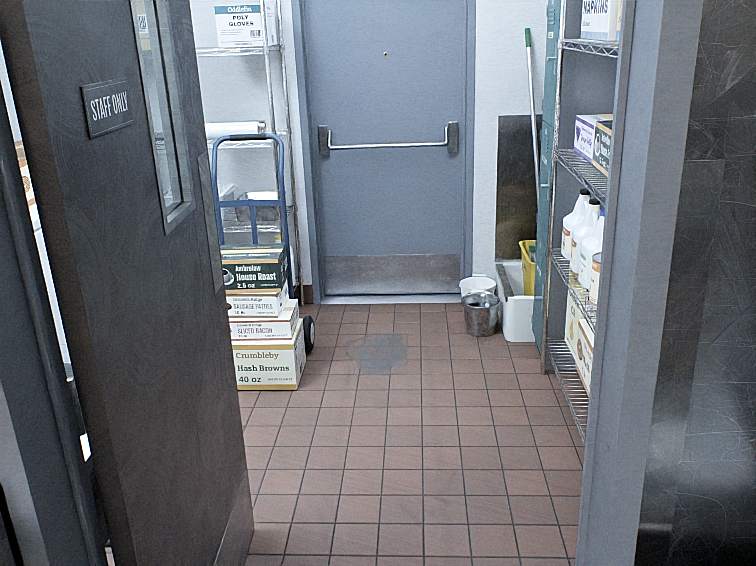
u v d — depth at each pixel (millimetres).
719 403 961
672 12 782
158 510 1479
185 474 1669
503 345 3731
